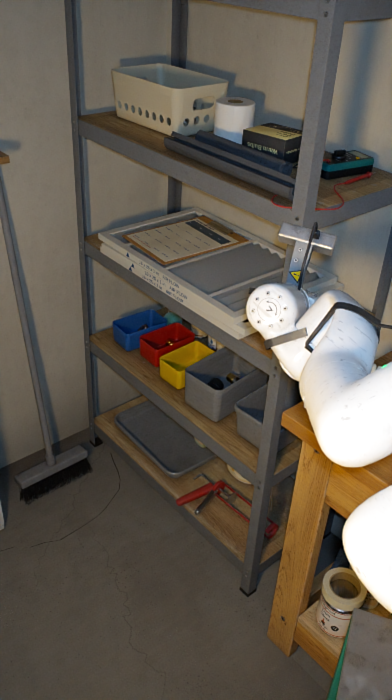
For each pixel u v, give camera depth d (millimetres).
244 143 1602
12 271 1967
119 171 2166
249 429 1829
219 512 2138
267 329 921
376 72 1535
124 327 2289
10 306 2124
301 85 1713
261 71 1801
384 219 1655
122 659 1826
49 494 2330
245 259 1898
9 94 1803
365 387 665
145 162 1671
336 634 1681
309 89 1202
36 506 2280
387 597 602
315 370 762
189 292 1706
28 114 1866
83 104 1966
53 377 2390
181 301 1752
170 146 1613
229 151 1566
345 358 768
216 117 1686
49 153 1966
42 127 1912
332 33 1131
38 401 2177
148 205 2316
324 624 1687
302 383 782
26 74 1809
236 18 1806
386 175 1559
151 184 2281
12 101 1818
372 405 651
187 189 2223
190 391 1953
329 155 1549
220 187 1483
